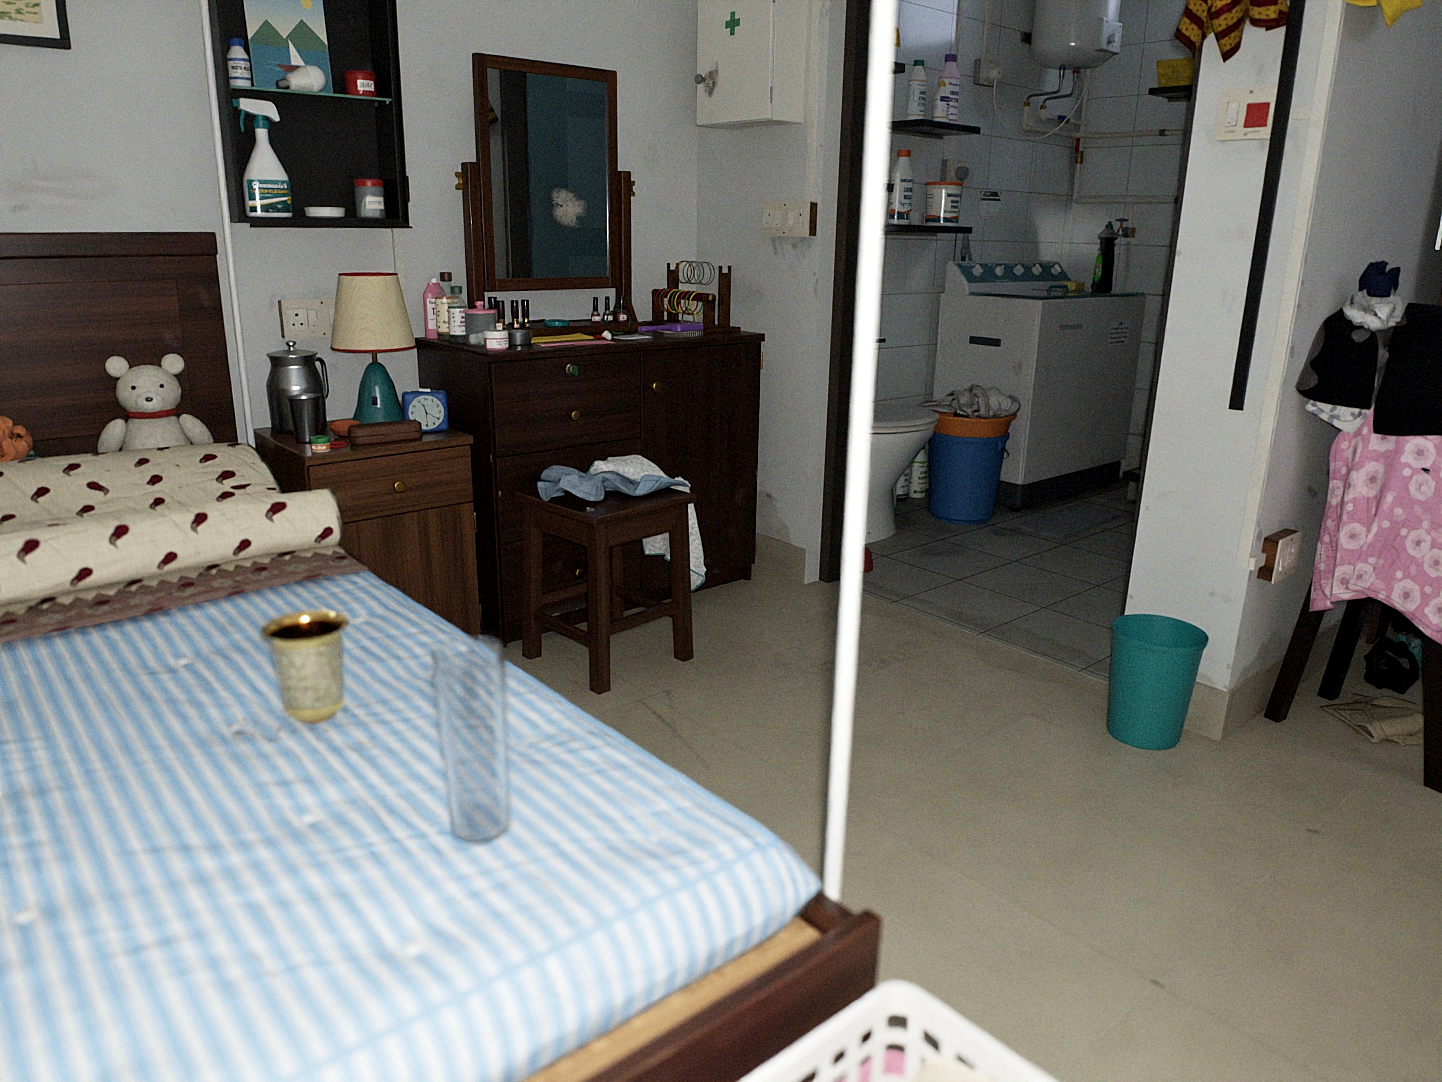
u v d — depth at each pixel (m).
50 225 2.018
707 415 2.756
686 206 3.053
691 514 2.418
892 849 1.724
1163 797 1.895
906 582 3.047
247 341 2.326
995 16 3.762
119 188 2.083
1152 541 2.156
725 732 2.119
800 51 2.624
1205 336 1.990
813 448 2.904
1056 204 4.311
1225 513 2.024
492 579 2.486
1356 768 2.006
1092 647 2.586
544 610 2.555
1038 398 3.686
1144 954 1.473
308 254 2.369
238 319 2.203
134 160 2.088
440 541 2.338
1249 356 1.896
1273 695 2.198
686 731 2.120
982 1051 0.800
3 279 1.949
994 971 1.437
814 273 2.761
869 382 0.853
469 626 2.444
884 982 1.413
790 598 2.902
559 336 2.614
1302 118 1.772
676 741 2.078
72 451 2.101
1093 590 3.006
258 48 2.168
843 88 2.640
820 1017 0.909
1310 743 2.106
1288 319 1.855
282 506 1.623
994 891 1.615
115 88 2.034
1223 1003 1.376
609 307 2.783
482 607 2.559
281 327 2.361
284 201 2.229
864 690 2.326
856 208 2.730
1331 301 1.964
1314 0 1.730
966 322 3.810
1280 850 1.730
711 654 2.509
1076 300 3.700
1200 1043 1.306
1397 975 1.428
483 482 2.428
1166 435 2.089
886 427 3.287
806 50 2.635
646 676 2.378
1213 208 1.932
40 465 1.745
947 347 3.897
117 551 1.451
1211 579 2.071
